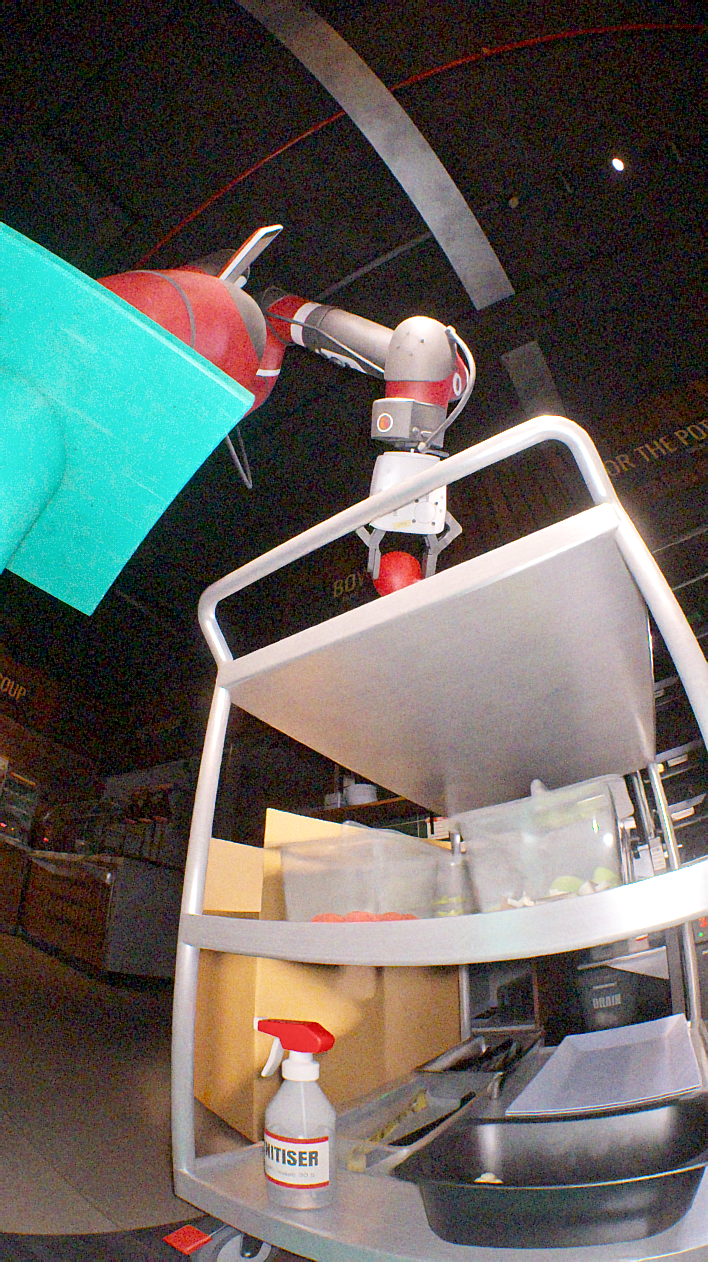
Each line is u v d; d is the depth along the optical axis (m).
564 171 1.267
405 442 0.568
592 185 1.373
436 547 0.611
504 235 1.664
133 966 2.116
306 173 1.450
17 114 0.799
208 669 3.829
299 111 1.188
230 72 0.975
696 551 1.714
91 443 0.223
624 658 0.547
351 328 0.674
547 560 0.415
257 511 3.021
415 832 2.434
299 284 1.901
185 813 5.390
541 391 2.261
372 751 0.747
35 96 0.754
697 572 1.815
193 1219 0.174
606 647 0.526
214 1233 0.117
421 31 0.818
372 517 0.501
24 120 0.848
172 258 1.728
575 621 0.486
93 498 0.253
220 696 0.584
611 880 0.431
